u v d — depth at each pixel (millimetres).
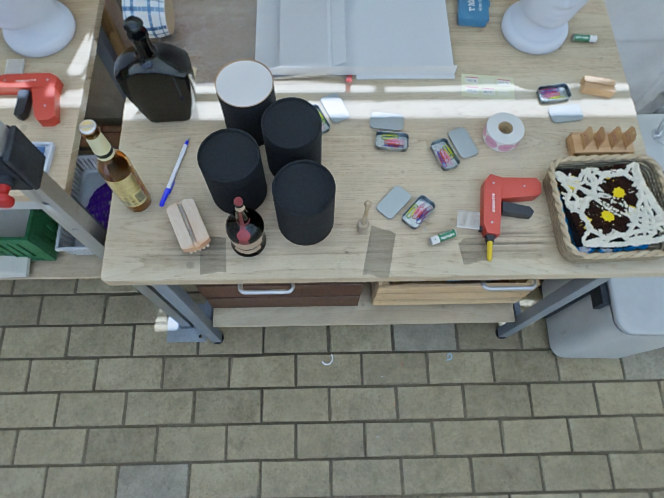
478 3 1082
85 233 880
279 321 1437
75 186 1535
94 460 1464
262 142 966
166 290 1038
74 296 1634
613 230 878
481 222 916
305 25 1045
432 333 1609
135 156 963
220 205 904
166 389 1541
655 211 891
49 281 1650
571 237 902
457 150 973
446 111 1010
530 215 911
